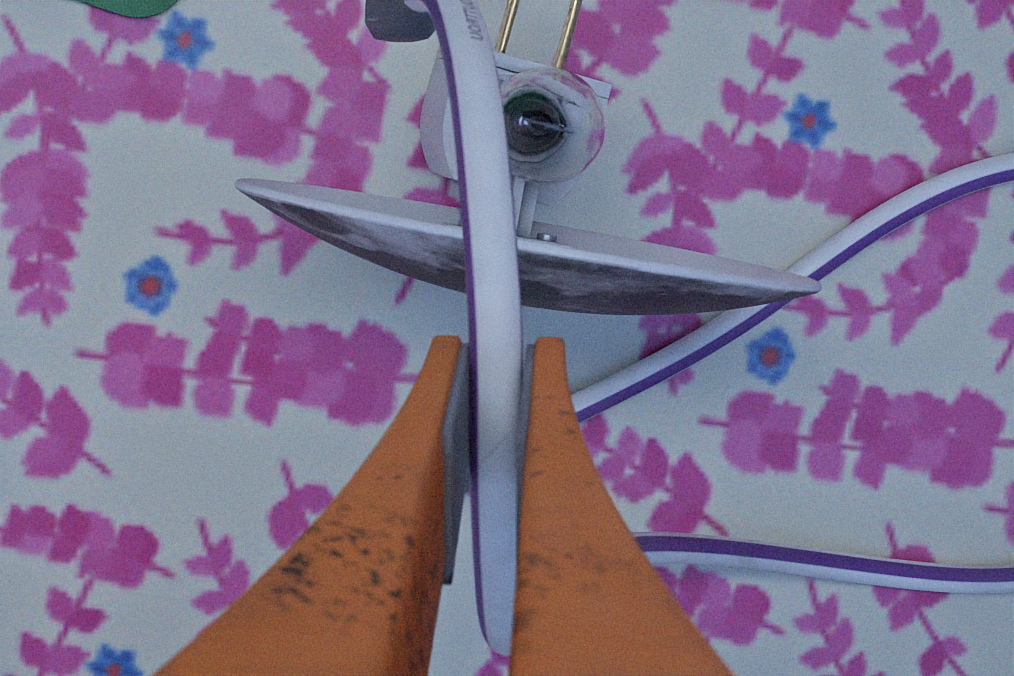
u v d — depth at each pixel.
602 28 0.479
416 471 0.216
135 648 0.479
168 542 0.478
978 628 0.505
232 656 0.169
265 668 0.167
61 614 0.476
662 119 0.483
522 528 0.202
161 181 0.469
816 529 0.498
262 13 0.468
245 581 0.481
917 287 0.495
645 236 0.485
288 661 0.168
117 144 0.467
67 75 0.464
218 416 0.476
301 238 0.475
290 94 0.471
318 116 0.472
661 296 0.367
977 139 0.493
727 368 0.491
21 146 0.464
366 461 0.219
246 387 0.476
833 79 0.487
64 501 0.474
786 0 0.484
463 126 0.267
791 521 0.497
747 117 0.485
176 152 0.469
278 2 0.469
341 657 0.169
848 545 0.499
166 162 0.469
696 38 0.482
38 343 0.469
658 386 0.489
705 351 0.483
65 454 0.473
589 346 0.486
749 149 0.486
